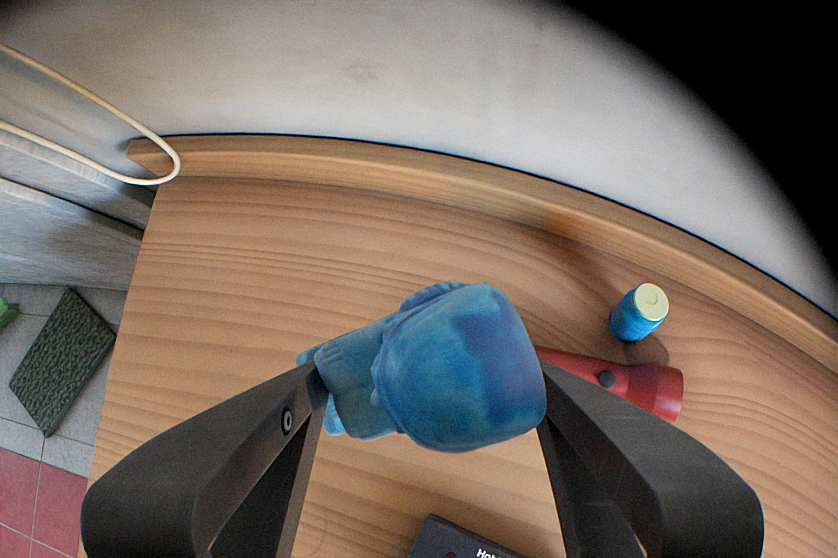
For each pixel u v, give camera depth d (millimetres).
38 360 1444
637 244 238
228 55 193
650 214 221
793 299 190
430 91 192
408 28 141
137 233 593
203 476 84
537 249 294
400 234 325
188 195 372
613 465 78
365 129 258
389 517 372
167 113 278
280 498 122
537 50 126
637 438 77
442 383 62
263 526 120
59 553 1575
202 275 383
